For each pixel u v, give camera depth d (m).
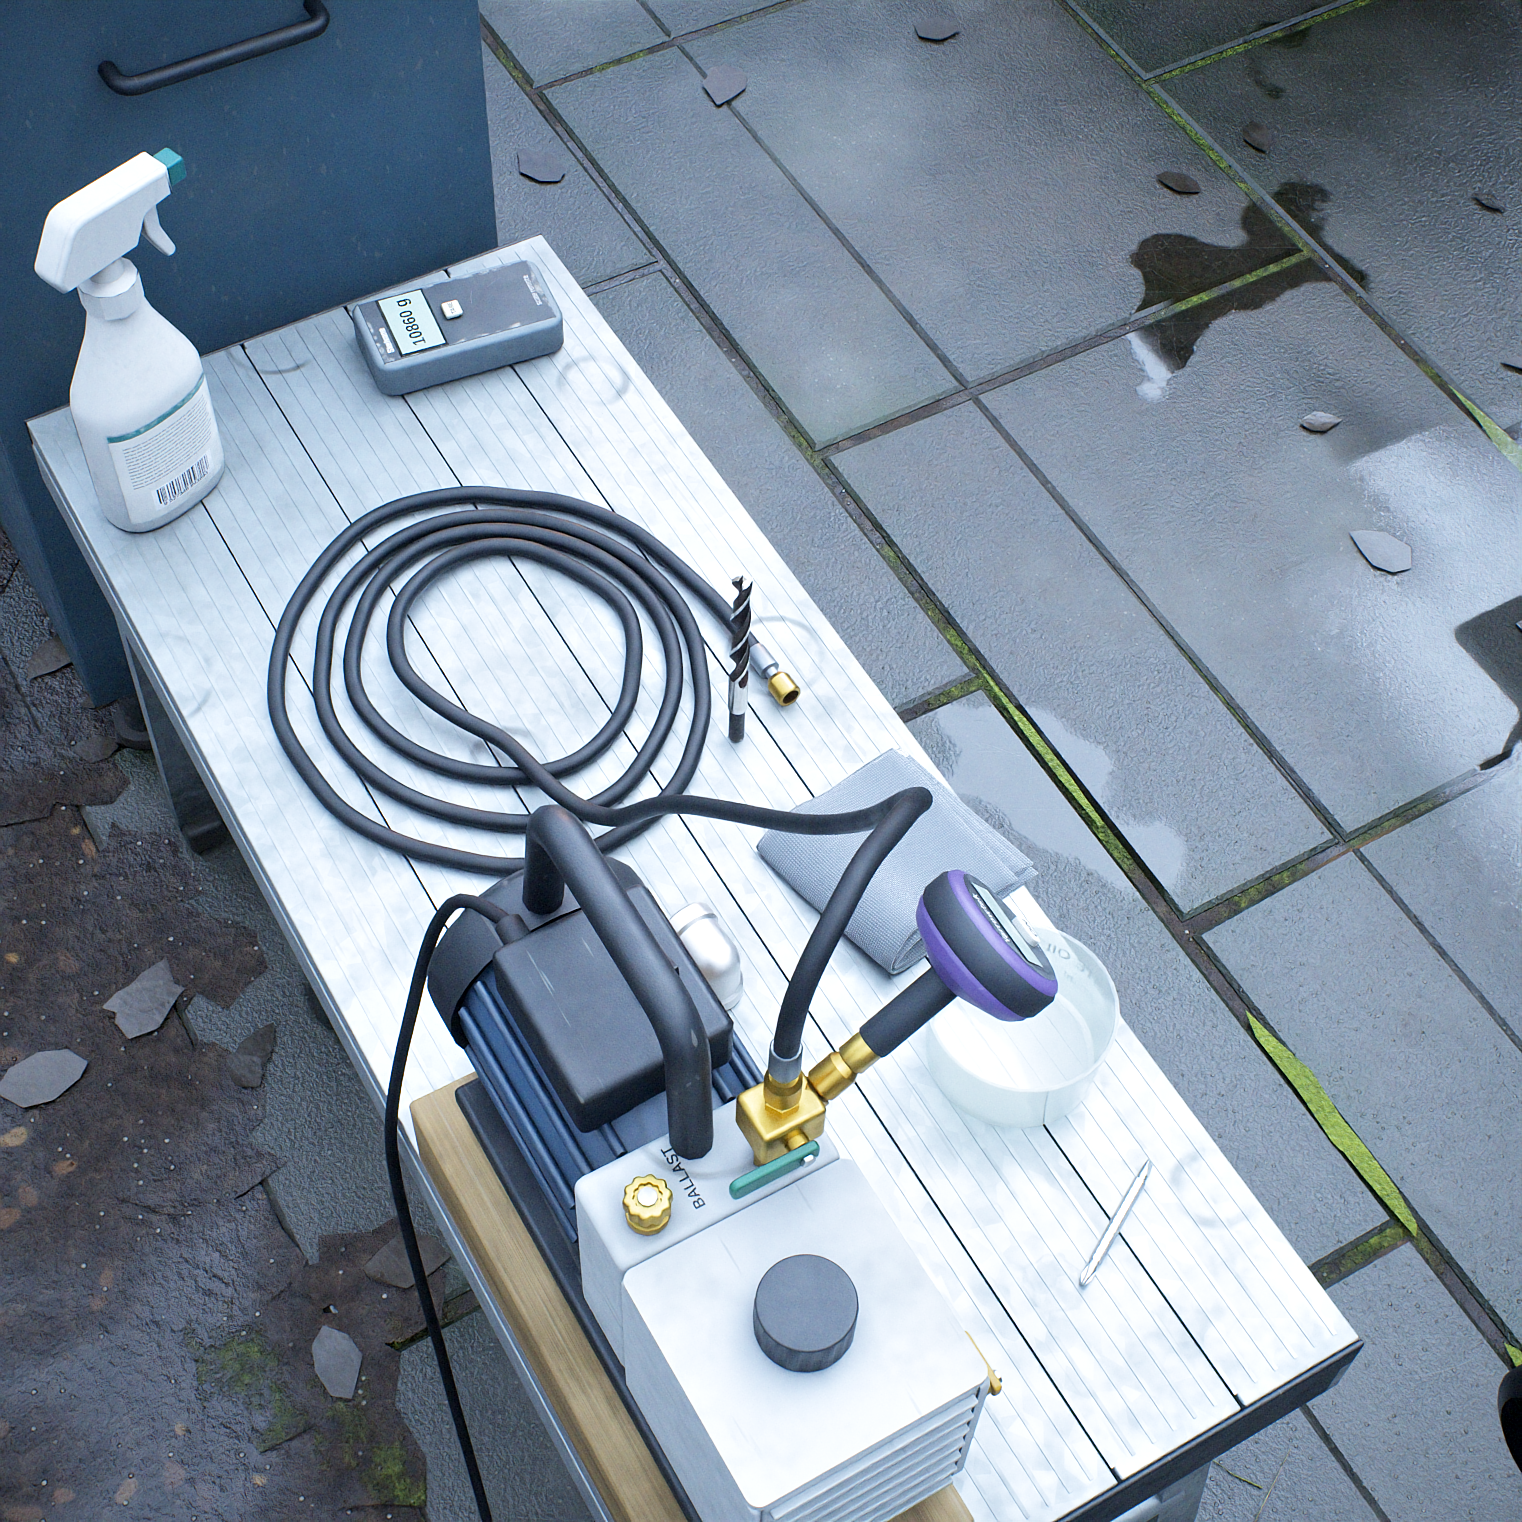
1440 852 1.996
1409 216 2.454
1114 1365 1.209
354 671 1.435
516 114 2.500
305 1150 1.805
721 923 1.353
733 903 1.361
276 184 1.602
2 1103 1.821
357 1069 1.349
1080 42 2.599
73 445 1.548
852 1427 0.957
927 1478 1.046
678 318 2.334
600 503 1.533
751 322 2.333
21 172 1.488
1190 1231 1.253
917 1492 1.043
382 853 1.373
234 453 1.548
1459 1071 1.876
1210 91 2.559
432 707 1.414
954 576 2.153
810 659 1.465
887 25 2.606
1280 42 2.611
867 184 2.455
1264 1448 1.695
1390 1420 1.709
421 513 1.524
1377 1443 1.699
